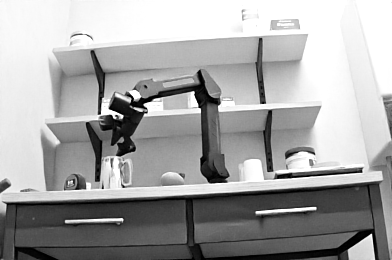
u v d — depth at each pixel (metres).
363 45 1.807
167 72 2.102
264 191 1.337
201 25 2.189
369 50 1.744
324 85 2.017
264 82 2.045
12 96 1.565
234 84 2.052
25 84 1.690
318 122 1.951
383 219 1.281
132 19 2.236
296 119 1.860
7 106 1.519
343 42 2.097
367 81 1.798
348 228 1.281
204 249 1.509
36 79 1.808
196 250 1.445
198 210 1.340
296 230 1.293
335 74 2.035
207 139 1.573
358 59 1.891
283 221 1.307
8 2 1.544
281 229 1.298
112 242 1.321
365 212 1.295
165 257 1.646
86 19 2.260
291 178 1.364
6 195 1.378
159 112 1.791
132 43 1.926
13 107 1.570
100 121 1.494
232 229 1.310
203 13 2.217
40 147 1.813
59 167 1.963
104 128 1.496
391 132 1.629
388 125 1.611
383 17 1.786
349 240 1.543
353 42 1.938
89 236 1.333
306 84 2.026
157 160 1.942
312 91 2.010
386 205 1.786
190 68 2.101
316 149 1.905
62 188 1.925
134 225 1.337
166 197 1.355
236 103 2.016
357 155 1.880
